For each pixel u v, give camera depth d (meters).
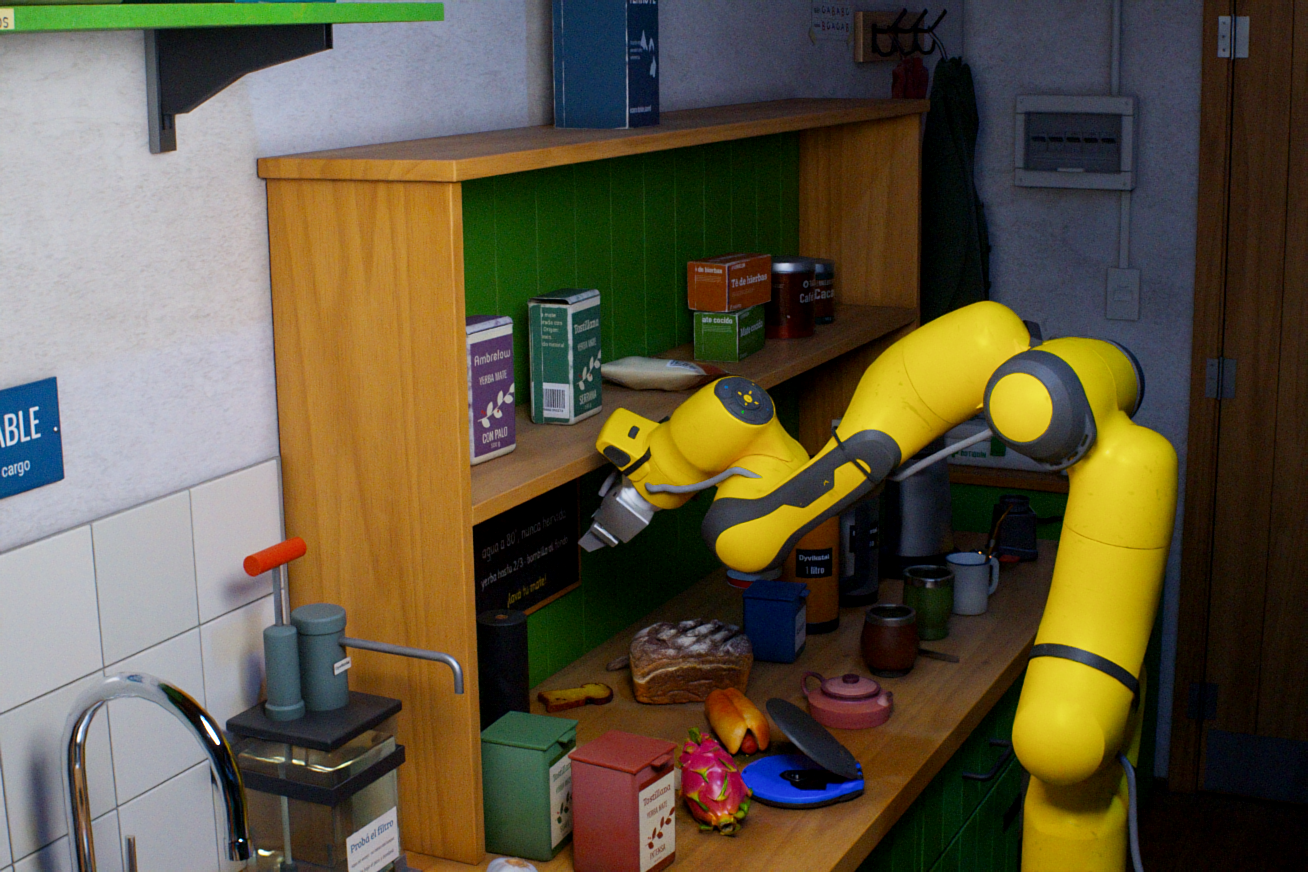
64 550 1.745
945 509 3.105
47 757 1.742
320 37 1.715
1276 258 4.060
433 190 1.901
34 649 1.717
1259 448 4.158
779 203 3.288
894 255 3.316
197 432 1.929
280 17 1.566
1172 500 1.810
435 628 2.007
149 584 1.861
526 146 2.065
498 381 2.186
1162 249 4.169
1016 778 2.870
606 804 1.986
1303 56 3.948
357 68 2.133
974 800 2.649
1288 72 3.969
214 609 1.960
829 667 2.675
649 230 2.825
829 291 3.137
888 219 3.308
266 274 2.014
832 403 3.425
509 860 1.894
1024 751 1.816
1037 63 4.212
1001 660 2.690
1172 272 4.169
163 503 1.872
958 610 2.898
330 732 1.912
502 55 2.424
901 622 2.604
